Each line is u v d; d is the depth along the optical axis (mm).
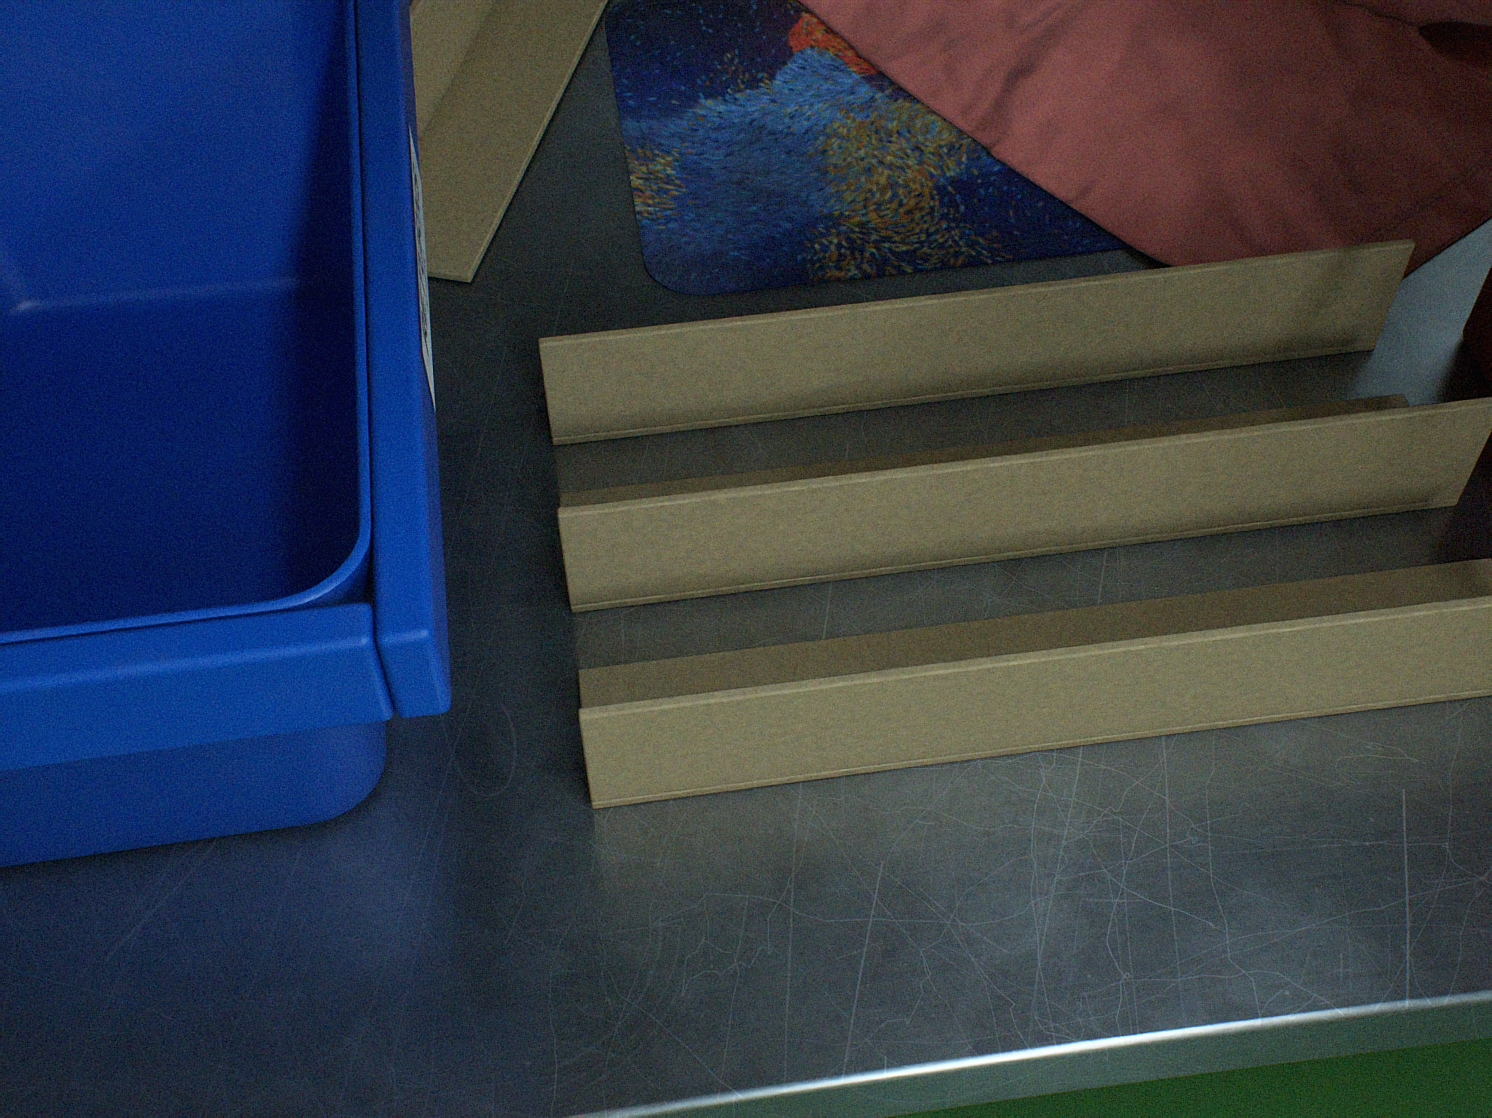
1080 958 513
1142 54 766
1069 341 633
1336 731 560
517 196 719
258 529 608
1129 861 532
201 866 533
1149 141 731
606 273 691
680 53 774
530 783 550
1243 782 548
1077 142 731
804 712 519
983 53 768
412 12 709
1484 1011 512
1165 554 603
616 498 615
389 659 429
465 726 563
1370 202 707
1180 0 788
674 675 569
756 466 629
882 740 537
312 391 647
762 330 606
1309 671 541
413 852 535
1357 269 627
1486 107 730
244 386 649
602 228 707
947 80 757
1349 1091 718
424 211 706
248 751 490
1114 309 624
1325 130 733
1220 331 640
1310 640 528
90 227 652
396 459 458
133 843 527
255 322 669
